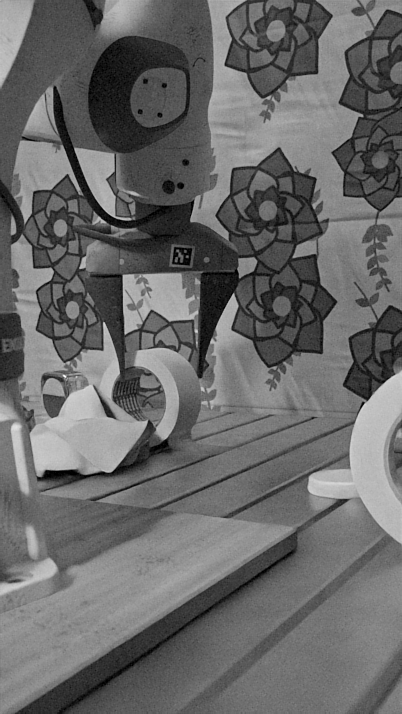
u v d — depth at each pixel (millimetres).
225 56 1069
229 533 504
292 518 583
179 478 720
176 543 487
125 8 655
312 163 1021
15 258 1282
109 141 640
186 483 700
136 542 491
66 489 691
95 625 369
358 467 499
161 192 734
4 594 388
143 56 624
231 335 1099
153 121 649
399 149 964
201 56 697
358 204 995
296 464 764
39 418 1102
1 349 425
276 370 1070
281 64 1030
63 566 451
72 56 482
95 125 627
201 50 695
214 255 799
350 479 643
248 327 1085
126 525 528
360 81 981
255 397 1088
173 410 841
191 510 612
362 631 388
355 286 1006
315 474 664
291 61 1023
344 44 987
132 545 485
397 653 366
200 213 1107
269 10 1033
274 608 419
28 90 444
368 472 496
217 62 1076
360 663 354
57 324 1250
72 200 1216
